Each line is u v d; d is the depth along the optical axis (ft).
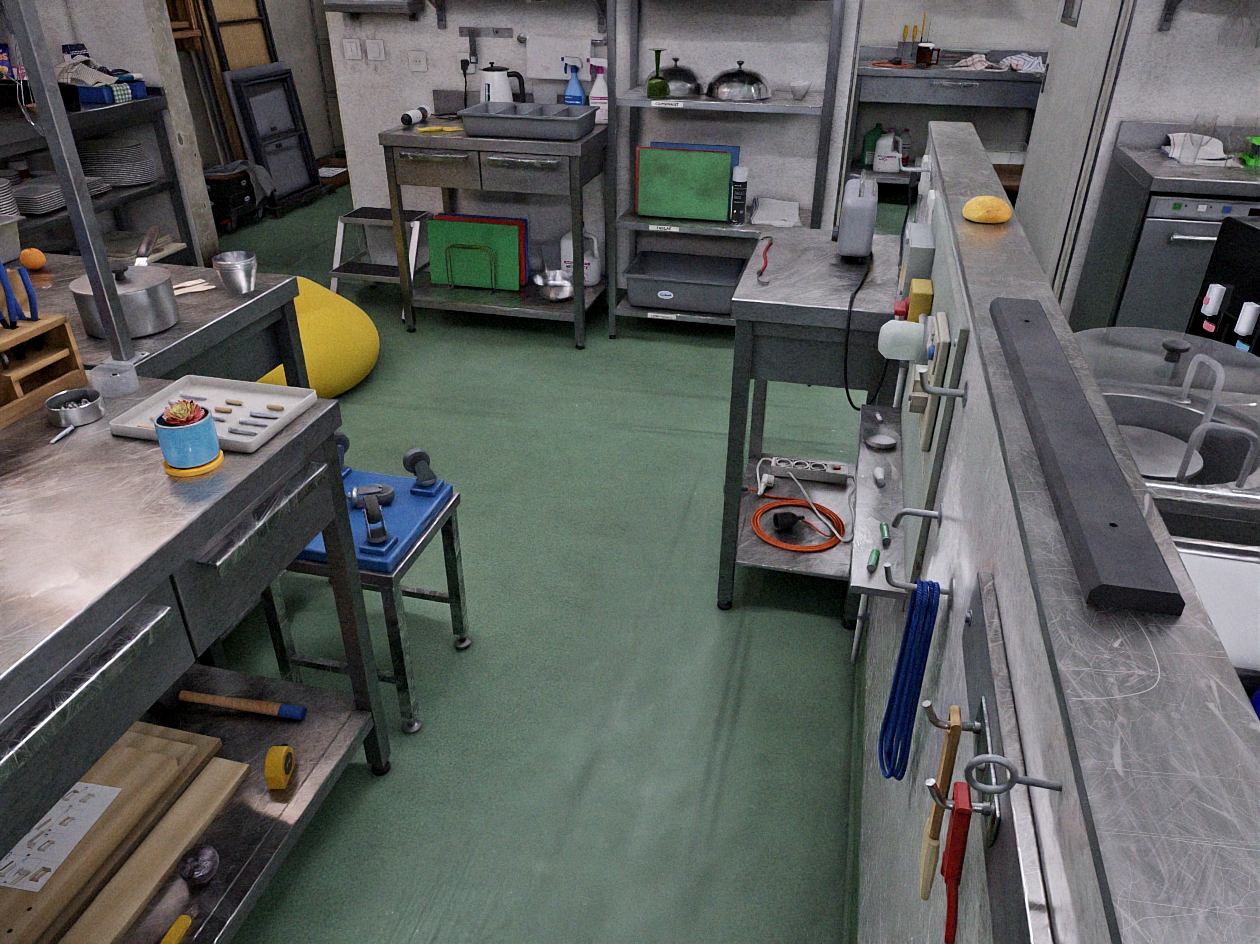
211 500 4.272
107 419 4.993
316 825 6.214
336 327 11.650
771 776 6.601
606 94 13.157
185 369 6.191
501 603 8.321
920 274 5.496
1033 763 2.008
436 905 5.701
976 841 2.473
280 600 6.680
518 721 7.057
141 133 15.739
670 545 9.142
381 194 15.209
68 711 3.463
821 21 12.402
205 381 5.328
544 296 13.615
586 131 12.528
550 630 7.997
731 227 12.776
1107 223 12.103
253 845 5.310
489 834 6.158
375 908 5.681
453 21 13.572
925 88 19.826
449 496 7.012
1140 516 2.264
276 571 4.898
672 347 13.660
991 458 2.974
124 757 5.574
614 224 13.051
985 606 2.568
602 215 14.466
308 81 23.109
